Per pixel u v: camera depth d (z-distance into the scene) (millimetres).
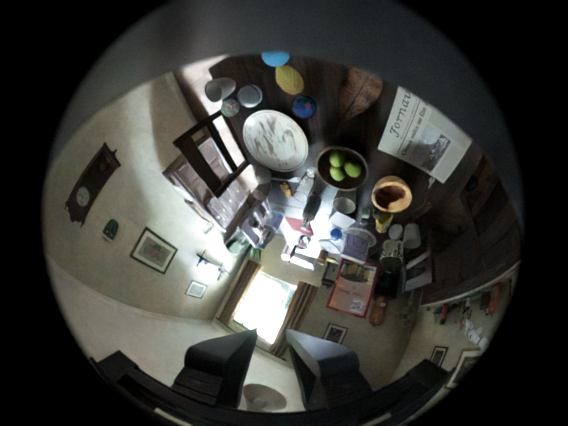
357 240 770
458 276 673
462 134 138
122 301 858
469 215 288
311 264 1662
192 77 930
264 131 477
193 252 1974
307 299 2338
